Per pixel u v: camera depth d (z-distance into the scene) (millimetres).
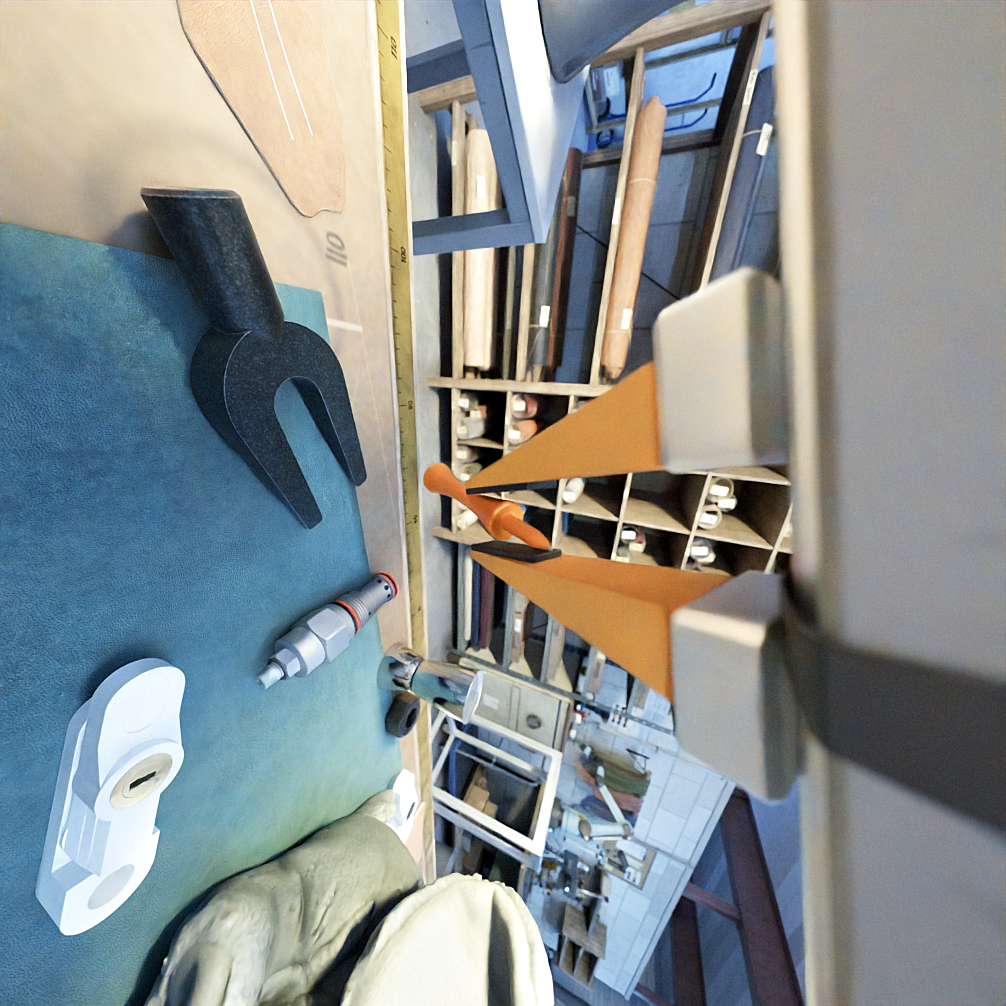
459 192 1386
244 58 128
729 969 3423
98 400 110
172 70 112
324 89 155
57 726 114
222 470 147
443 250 550
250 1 127
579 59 410
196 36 115
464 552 2177
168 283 120
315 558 202
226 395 126
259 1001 149
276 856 217
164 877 155
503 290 1752
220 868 181
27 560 102
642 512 1626
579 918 3600
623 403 50
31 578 103
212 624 155
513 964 167
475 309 1537
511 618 2185
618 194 1169
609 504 1714
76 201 99
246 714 179
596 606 60
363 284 200
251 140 136
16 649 103
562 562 79
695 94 3409
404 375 248
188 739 154
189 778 158
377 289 211
